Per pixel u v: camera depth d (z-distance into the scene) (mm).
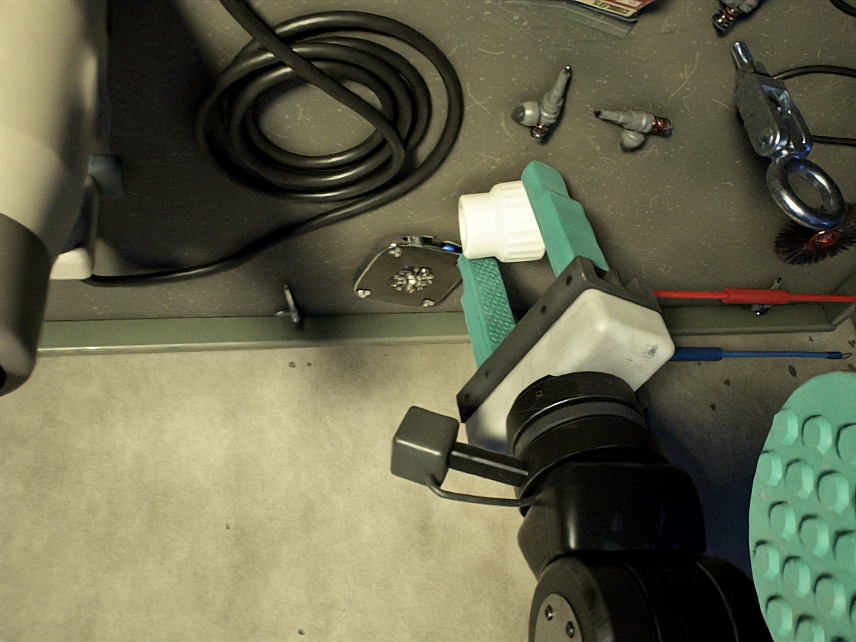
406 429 352
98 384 618
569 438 353
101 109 280
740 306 700
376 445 637
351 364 668
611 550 329
